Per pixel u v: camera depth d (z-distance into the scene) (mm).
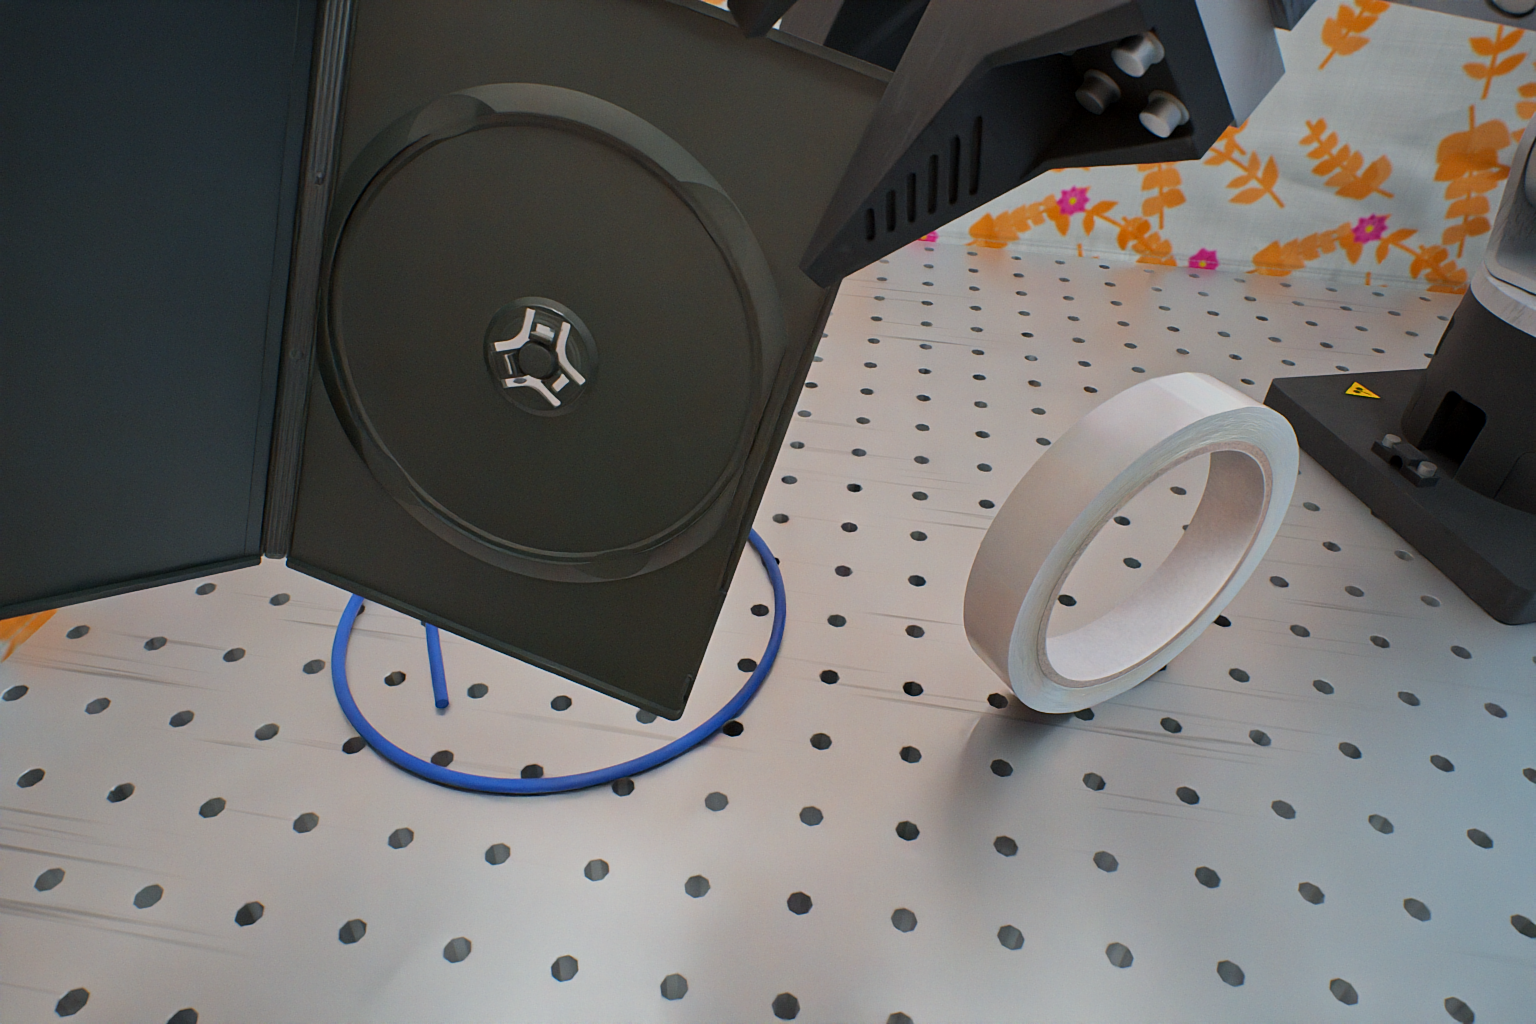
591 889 234
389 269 196
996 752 273
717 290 185
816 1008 214
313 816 249
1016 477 383
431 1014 209
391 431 211
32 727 265
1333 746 280
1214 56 143
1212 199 540
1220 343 487
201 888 229
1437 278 547
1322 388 421
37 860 233
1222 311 517
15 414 173
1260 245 551
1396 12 476
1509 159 507
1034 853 247
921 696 288
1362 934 234
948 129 155
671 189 180
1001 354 466
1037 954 226
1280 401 419
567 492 209
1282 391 418
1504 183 514
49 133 155
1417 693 299
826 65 166
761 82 169
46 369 173
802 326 185
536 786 253
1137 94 153
